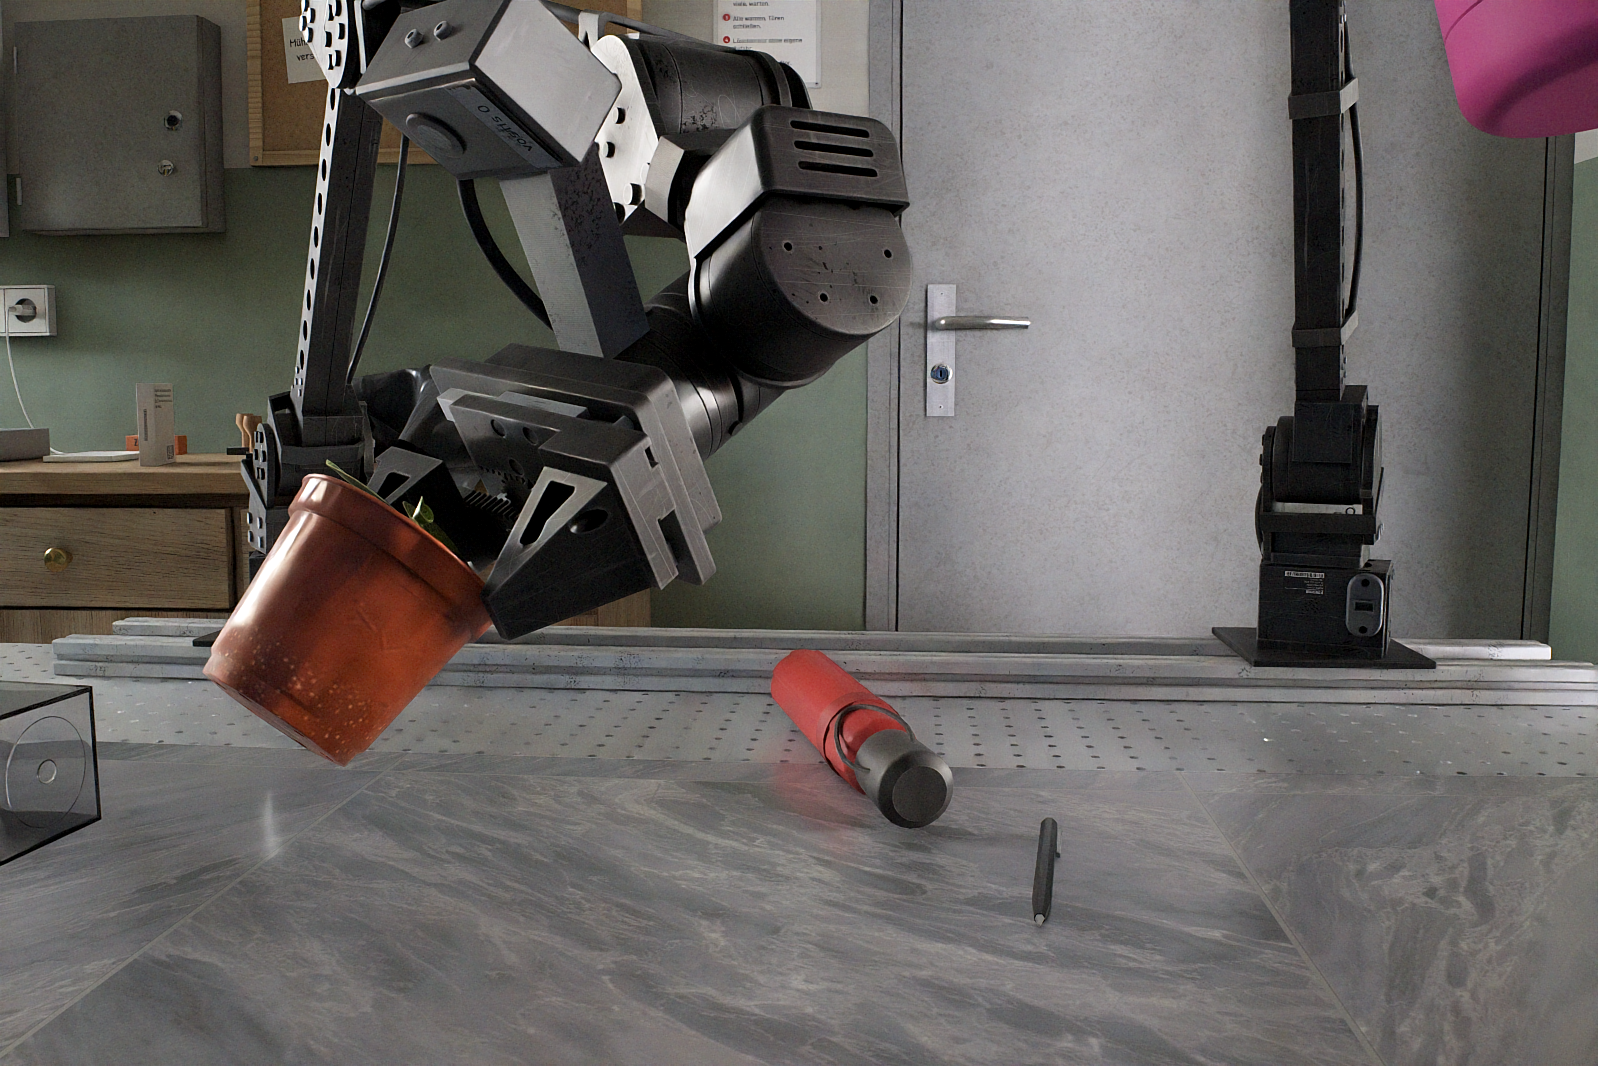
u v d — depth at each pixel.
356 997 0.507
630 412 0.384
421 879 0.632
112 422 2.075
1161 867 0.650
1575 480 1.930
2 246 2.053
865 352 2.011
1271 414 1.987
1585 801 0.746
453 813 0.732
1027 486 2.016
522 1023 0.488
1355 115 0.912
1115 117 1.951
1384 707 0.982
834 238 0.411
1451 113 1.927
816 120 0.409
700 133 0.447
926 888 0.624
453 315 2.033
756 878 0.637
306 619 0.353
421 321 2.036
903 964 0.541
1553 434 1.971
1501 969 0.528
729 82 0.476
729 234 0.420
